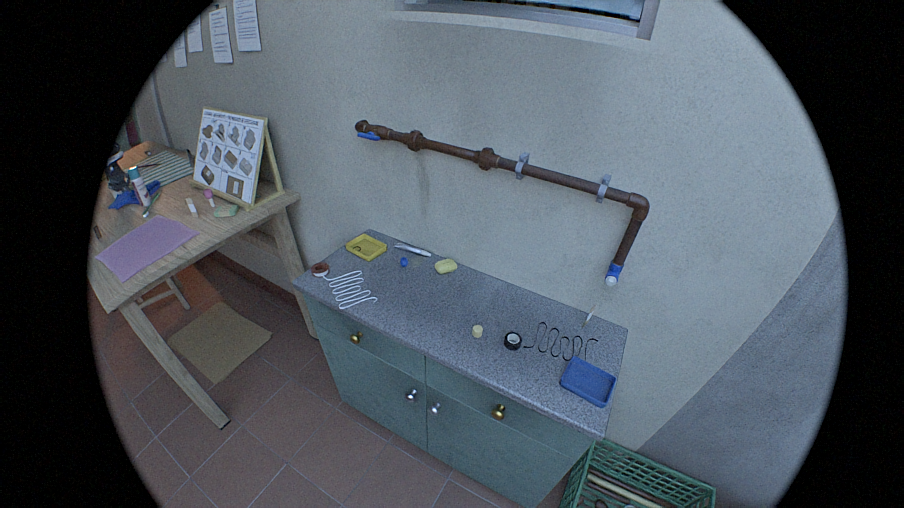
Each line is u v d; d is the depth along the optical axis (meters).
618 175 0.687
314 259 1.486
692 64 0.510
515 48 0.635
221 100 1.167
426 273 1.002
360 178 1.054
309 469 1.263
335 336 1.046
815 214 0.526
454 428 1.017
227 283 2.022
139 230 0.983
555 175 0.714
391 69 0.786
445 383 0.877
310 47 0.851
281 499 1.163
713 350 0.803
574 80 0.621
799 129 0.469
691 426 0.983
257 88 1.038
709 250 0.677
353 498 1.201
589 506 1.231
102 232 0.972
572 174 0.733
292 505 1.153
